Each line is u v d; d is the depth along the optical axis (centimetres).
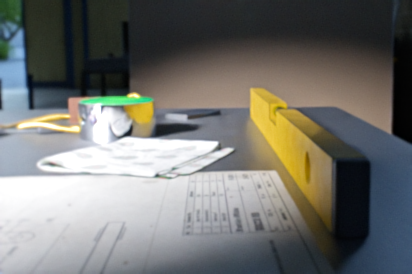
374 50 198.6
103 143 65.8
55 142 66.7
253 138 69.0
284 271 27.6
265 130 69.0
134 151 58.4
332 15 197.9
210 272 27.5
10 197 41.7
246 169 51.3
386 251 30.5
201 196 41.7
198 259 29.2
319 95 201.2
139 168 49.9
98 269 28.0
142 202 40.2
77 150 55.9
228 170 50.9
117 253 30.2
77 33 1317.7
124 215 37.0
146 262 28.9
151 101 70.0
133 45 202.4
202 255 29.8
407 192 42.9
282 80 201.2
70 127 74.5
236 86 202.3
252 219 36.1
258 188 44.0
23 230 34.1
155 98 204.1
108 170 49.5
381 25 197.5
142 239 32.4
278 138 56.8
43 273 27.5
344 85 200.4
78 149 62.0
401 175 48.7
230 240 32.1
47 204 39.8
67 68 1325.9
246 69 201.4
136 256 29.7
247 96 202.5
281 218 36.2
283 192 42.8
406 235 33.1
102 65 681.8
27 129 74.6
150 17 201.0
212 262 28.8
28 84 454.8
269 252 30.2
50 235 33.1
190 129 77.0
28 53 1316.6
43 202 40.3
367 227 32.4
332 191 33.0
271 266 28.3
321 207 36.0
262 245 31.3
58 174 49.6
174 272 27.6
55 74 1326.2
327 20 198.2
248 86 202.1
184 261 29.0
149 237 32.7
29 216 36.9
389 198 41.2
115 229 34.2
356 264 28.7
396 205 39.4
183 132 74.2
